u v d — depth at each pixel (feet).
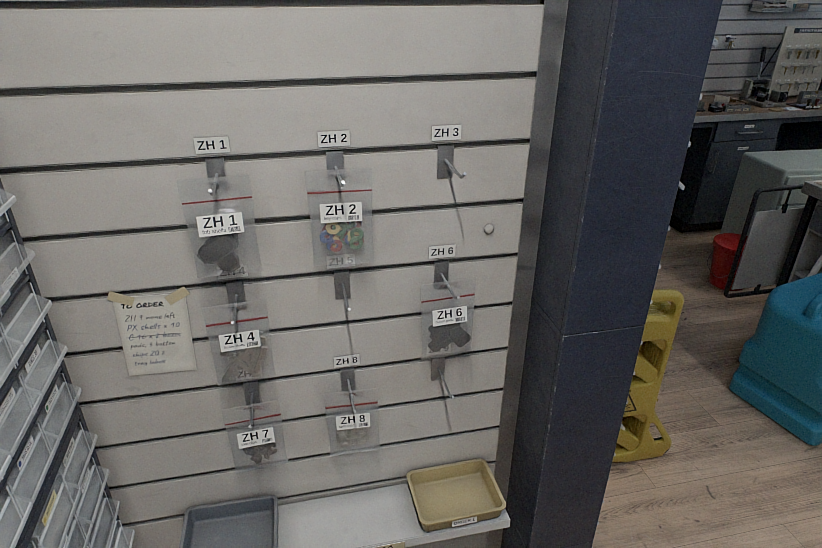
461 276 3.273
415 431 3.761
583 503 3.806
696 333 10.319
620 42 2.384
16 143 2.459
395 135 2.804
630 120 2.562
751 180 11.693
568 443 3.491
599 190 2.698
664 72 2.490
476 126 2.873
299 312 3.152
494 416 3.855
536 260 3.323
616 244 2.867
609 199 2.734
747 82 13.448
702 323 10.608
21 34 2.281
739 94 14.498
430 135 2.843
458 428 3.834
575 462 3.590
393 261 3.130
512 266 3.317
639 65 2.450
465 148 2.917
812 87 14.075
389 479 3.968
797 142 14.851
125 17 2.331
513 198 3.114
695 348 9.914
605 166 2.645
